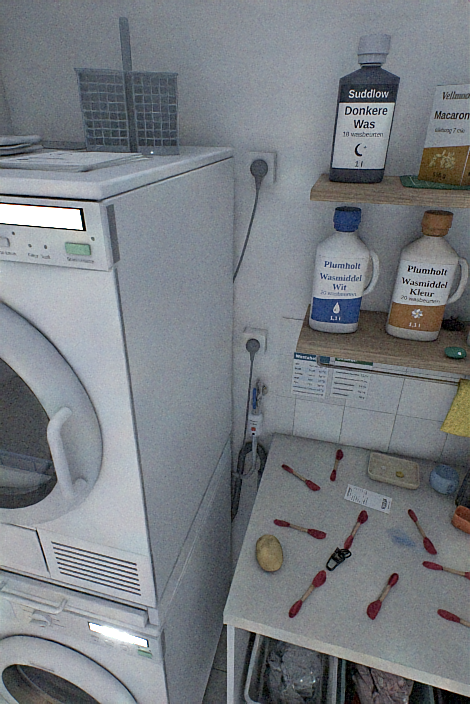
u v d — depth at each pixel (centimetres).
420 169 91.1
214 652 164.0
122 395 64.4
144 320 66.1
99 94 79.5
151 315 68.4
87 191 50.5
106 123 81.9
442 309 97.4
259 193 110.8
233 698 115.1
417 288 96.1
